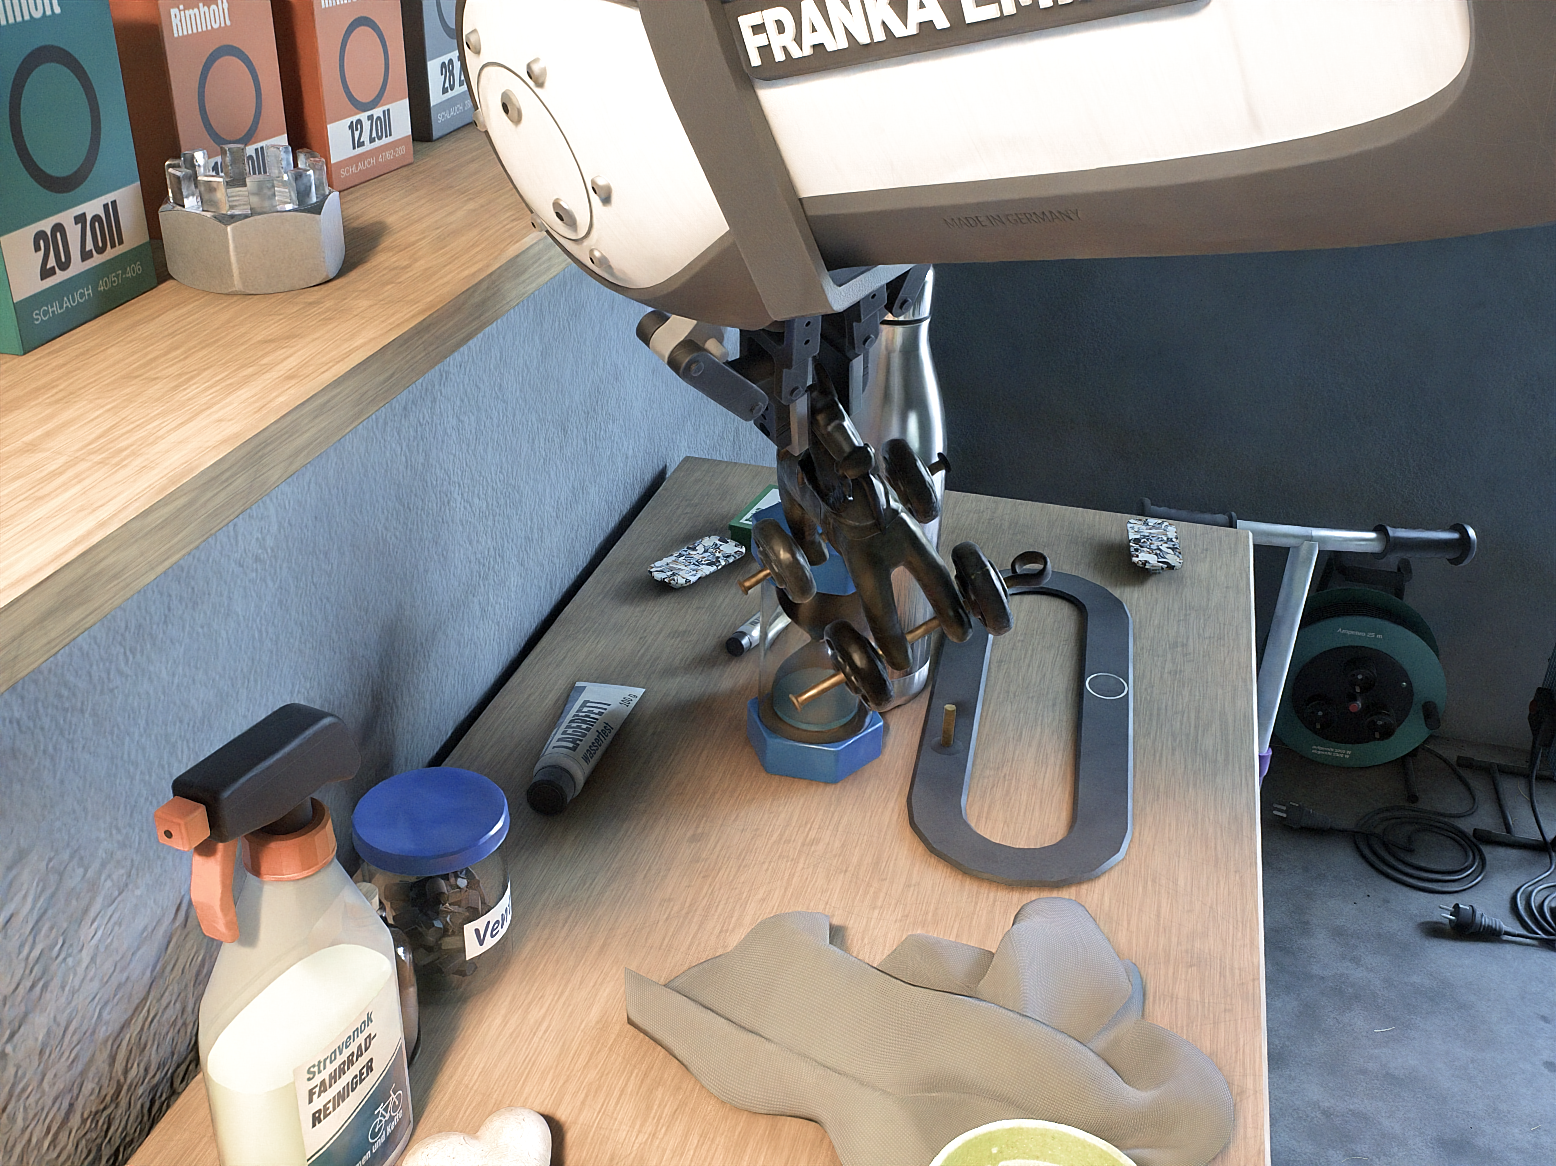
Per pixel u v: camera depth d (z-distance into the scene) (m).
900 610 0.990
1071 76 0.190
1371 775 2.493
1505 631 2.489
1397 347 2.326
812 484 0.626
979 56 0.199
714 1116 0.726
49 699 0.619
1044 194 0.204
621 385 1.244
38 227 0.400
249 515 0.738
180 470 0.343
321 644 0.824
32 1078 0.645
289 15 0.522
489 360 0.984
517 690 1.045
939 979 0.740
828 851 0.903
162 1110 0.744
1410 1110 1.876
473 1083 0.739
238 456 0.361
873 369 0.928
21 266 0.396
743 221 0.248
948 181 0.220
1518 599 2.460
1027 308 2.443
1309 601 2.445
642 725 1.012
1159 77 0.181
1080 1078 0.688
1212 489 2.503
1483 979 2.083
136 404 0.375
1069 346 2.453
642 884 0.871
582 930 0.836
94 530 0.317
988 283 2.440
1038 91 0.196
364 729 0.888
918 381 0.931
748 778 0.964
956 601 0.654
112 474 0.340
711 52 0.231
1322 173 0.172
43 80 0.395
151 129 0.476
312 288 0.457
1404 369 2.339
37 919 0.633
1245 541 1.280
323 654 0.828
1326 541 1.474
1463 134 0.157
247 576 0.744
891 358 0.924
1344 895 2.227
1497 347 2.292
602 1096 0.735
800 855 0.899
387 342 0.425
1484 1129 1.854
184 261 0.451
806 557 0.721
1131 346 2.428
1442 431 2.368
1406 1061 1.946
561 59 0.265
